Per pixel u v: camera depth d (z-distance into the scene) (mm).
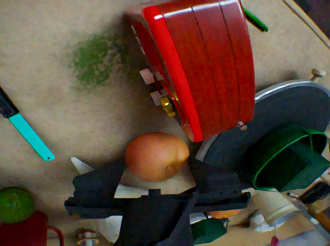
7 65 185
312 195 751
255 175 302
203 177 208
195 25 128
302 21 254
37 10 164
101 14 185
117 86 242
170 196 183
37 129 243
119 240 137
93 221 420
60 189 324
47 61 198
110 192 213
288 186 282
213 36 135
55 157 279
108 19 191
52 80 212
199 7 123
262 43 260
